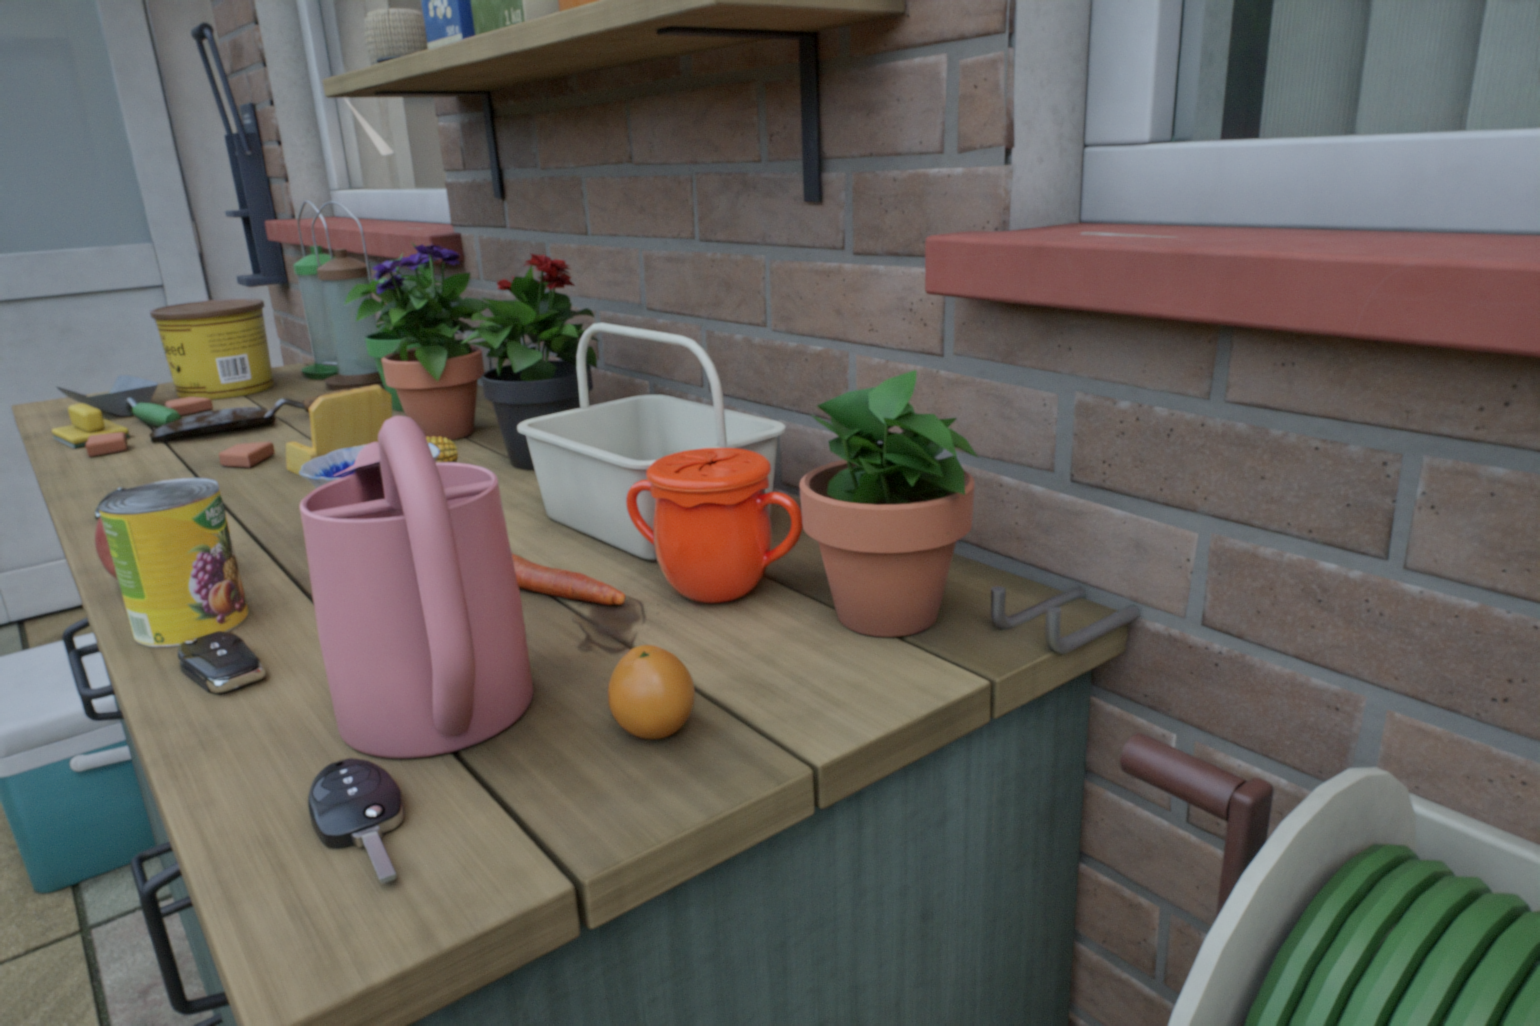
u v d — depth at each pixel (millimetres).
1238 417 627
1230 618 660
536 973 495
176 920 1796
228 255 3190
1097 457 711
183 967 1688
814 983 629
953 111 742
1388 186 610
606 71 1088
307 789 554
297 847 507
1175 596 690
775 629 715
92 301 2971
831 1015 647
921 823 657
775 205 920
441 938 443
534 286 1069
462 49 956
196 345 1508
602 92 1107
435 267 1604
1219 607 664
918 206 787
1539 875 536
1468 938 427
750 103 914
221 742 604
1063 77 734
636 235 1119
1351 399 569
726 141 953
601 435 991
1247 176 673
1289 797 657
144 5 2938
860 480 689
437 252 1183
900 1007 692
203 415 1366
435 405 1217
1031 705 702
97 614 792
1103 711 761
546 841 505
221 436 1319
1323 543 603
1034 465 759
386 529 535
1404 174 602
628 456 1015
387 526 534
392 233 1588
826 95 837
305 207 2208
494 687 587
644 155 1066
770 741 580
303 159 2184
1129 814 764
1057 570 765
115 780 1894
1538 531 514
